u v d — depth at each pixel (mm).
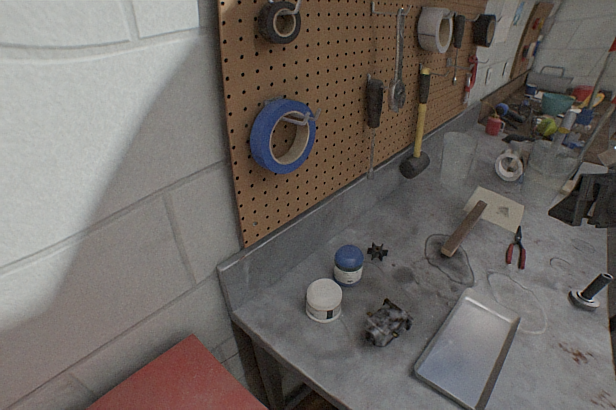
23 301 321
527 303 619
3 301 309
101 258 380
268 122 442
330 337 582
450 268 718
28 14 242
